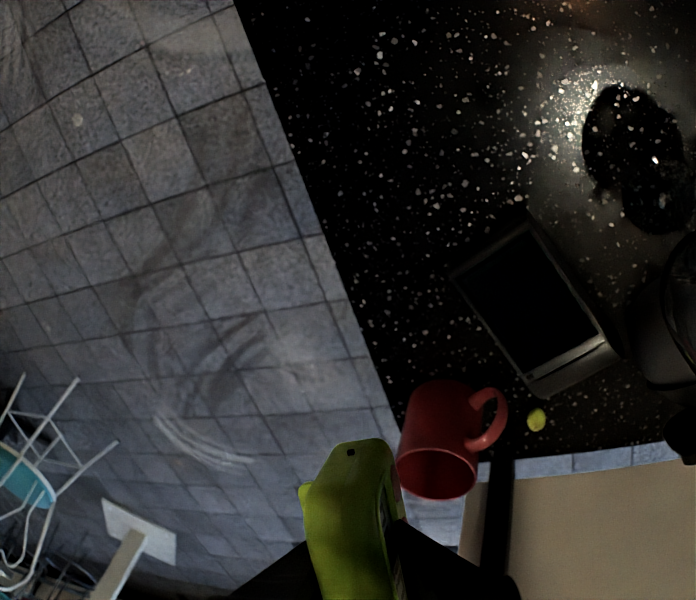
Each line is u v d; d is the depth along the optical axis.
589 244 0.431
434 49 0.378
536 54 0.360
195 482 2.238
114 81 1.290
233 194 1.399
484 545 0.566
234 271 1.539
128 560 2.547
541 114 0.384
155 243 1.556
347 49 0.394
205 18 1.149
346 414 1.750
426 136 0.419
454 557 0.144
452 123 0.407
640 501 0.558
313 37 0.395
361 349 1.581
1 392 2.335
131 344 1.835
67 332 1.905
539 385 0.455
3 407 2.387
